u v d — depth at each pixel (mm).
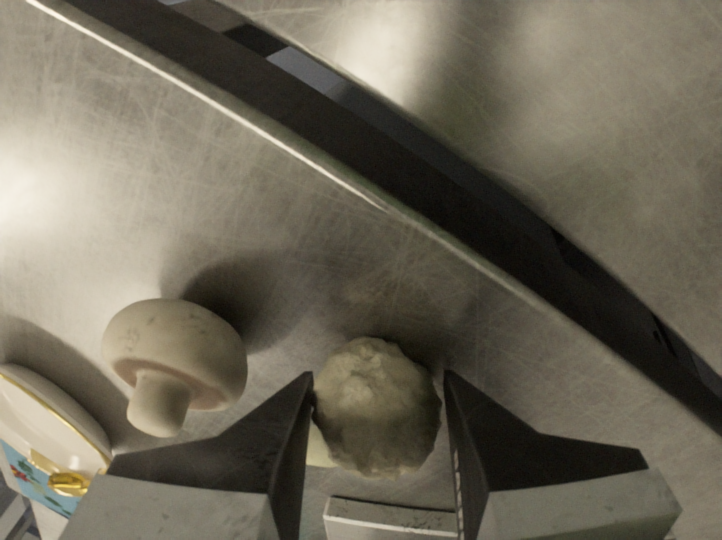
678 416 136
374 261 121
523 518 68
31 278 158
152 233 130
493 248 123
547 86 96
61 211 132
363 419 112
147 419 118
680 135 93
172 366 118
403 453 115
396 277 122
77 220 133
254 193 115
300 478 110
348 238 118
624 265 119
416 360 140
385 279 123
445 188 133
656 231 110
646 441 146
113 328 120
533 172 109
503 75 97
